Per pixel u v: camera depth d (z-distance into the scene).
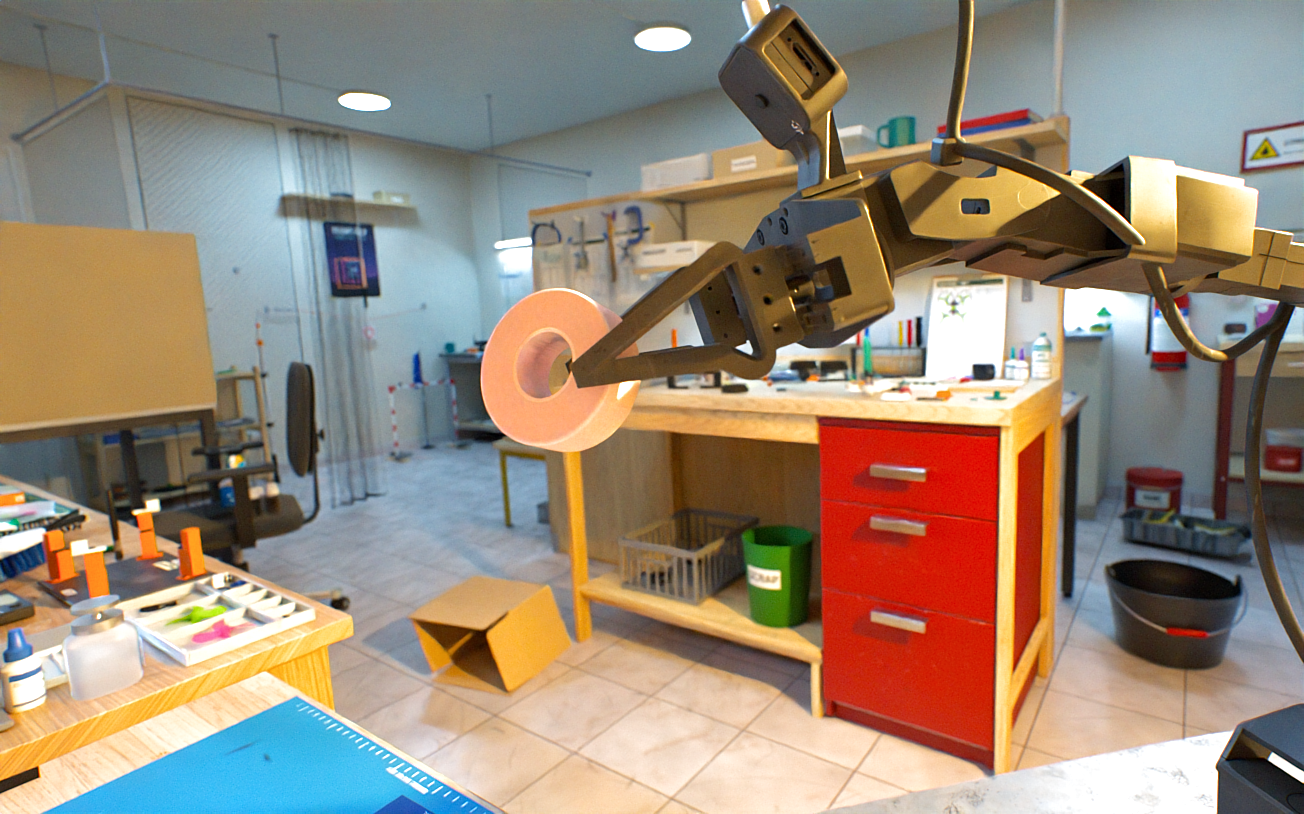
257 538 2.312
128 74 4.179
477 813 0.485
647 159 5.237
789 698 1.954
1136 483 3.341
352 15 3.465
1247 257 0.308
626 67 4.345
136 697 0.671
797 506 2.467
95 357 2.480
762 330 0.268
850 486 1.696
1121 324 3.604
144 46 3.782
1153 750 0.680
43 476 4.173
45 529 1.204
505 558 3.200
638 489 2.898
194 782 0.536
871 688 1.734
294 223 5.224
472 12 3.479
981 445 1.503
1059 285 0.361
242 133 4.922
